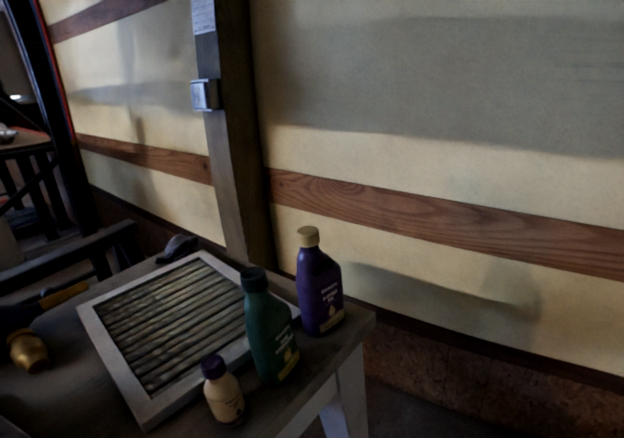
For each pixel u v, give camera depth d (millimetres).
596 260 786
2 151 1380
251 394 443
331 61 1010
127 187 2111
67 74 2221
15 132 1460
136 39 1551
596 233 770
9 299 1759
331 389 574
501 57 774
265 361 436
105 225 2670
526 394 1009
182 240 811
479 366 1070
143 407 387
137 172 1947
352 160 1079
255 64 1167
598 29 648
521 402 1028
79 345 505
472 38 793
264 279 418
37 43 1375
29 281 811
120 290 622
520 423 1056
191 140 1510
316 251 521
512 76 775
